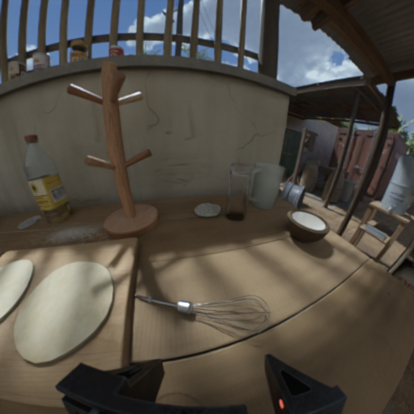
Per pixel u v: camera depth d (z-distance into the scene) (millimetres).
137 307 146
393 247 1279
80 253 186
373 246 1348
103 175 401
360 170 3811
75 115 282
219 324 139
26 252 150
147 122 373
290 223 285
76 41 181
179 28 1486
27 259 139
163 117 381
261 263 234
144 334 117
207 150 477
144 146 406
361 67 730
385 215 2339
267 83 389
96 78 256
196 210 390
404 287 139
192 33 313
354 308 136
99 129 331
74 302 109
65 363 57
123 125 353
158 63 282
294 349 107
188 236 299
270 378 52
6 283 85
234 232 321
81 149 336
